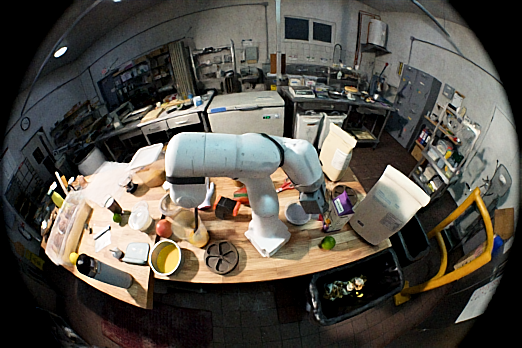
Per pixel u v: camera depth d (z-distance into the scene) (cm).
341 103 166.6
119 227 57.5
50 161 84.1
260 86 355.0
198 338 76.4
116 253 44.5
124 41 176.6
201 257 52.6
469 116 75.1
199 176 24.3
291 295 106.3
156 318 82.7
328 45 268.5
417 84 160.9
